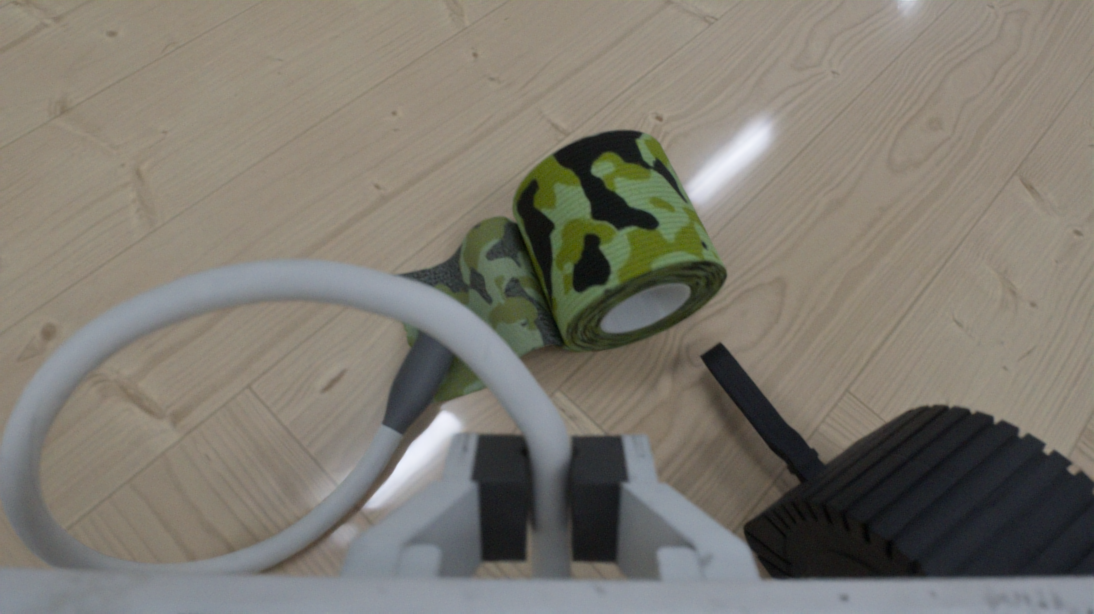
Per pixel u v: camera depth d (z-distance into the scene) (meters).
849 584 0.088
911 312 0.266
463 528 0.119
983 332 0.264
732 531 0.223
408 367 0.225
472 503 0.120
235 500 0.215
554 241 0.216
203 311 0.128
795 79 0.316
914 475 0.167
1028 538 0.151
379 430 0.219
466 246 0.246
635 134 0.225
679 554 0.102
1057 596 0.085
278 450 0.223
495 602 0.084
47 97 0.278
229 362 0.235
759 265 0.269
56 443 0.218
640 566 0.119
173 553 0.207
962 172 0.300
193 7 0.306
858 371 0.252
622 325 0.237
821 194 0.287
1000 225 0.288
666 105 0.302
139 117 0.277
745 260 0.270
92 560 0.168
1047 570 0.148
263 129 0.279
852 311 0.264
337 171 0.273
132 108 0.279
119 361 0.232
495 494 0.122
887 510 0.162
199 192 0.264
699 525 0.109
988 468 0.163
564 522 0.133
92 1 0.303
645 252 0.202
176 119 0.278
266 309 0.244
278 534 0.205
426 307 0.121
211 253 0.252
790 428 0.219
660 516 0.111
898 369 0.254
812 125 0.304
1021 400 0.253
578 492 0.121
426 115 0.289
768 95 0.310
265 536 0.211
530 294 0.230
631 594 0.086
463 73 0.301
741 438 0.237
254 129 0.279
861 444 0.198
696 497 0.227
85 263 0.247
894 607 0.083
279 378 0.234
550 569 0.134
